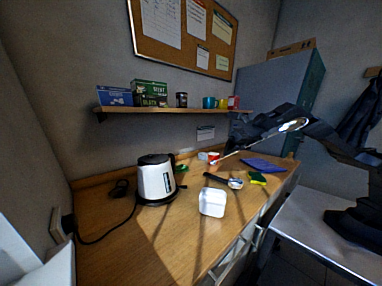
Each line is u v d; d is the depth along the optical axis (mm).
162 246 329
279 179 659
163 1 579
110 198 519
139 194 492
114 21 504
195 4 676
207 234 360
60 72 453
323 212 562
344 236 445
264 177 639
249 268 873
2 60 315
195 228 380
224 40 878
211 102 781
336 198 654
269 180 650
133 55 578
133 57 580
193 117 923
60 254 200
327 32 1057
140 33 561
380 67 917
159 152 825
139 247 326
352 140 1000
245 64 1132
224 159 955
